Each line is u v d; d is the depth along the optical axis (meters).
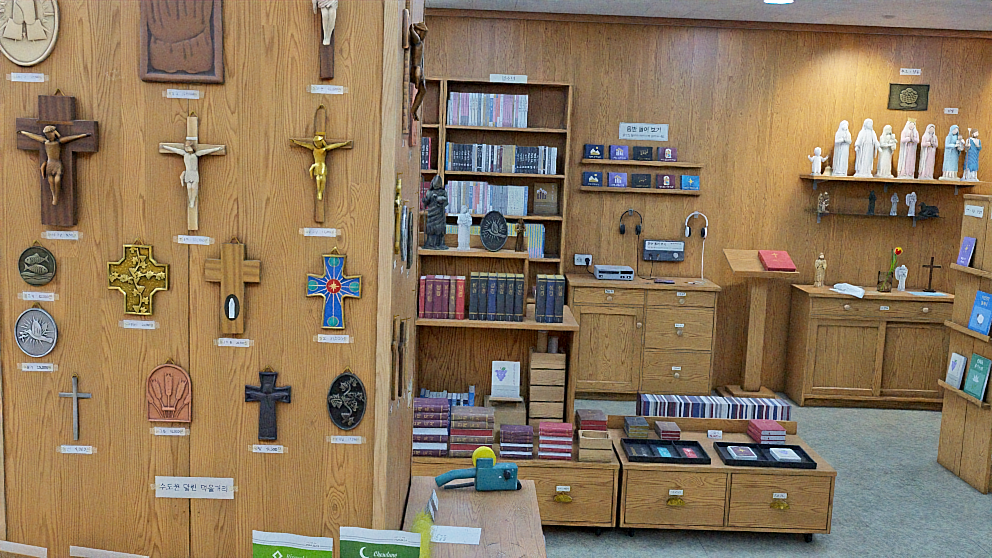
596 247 7.287
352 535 1.962
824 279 7.342
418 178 2.828
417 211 2.839
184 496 2.011
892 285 7.355
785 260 6.975
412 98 2.344
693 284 6.964
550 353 4.780
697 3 6.294
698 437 4.915
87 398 1.980
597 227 7.267
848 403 7.092
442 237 4.771
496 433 4.678
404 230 2.235
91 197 1.924
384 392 1.982
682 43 7.088
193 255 1.942
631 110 7.150
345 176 1.924
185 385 1.973
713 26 7.045
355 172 1.923
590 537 4.563
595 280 6.971
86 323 1.959
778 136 7.190
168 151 1.902
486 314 4.651
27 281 1.938
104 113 1.901
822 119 7.176
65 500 2.009
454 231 6.969
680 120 7.165
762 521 4.504
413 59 2.141
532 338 4.941
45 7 1.864
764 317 7.061
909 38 7.103
